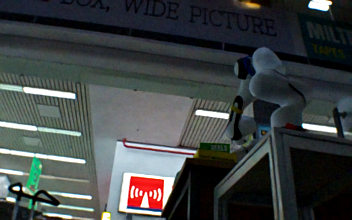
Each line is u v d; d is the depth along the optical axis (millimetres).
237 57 7062
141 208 8676
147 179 9139
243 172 1015
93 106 8298
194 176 1334
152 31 7035
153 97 7863
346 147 895
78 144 10182
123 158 9423
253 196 1237
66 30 6651
